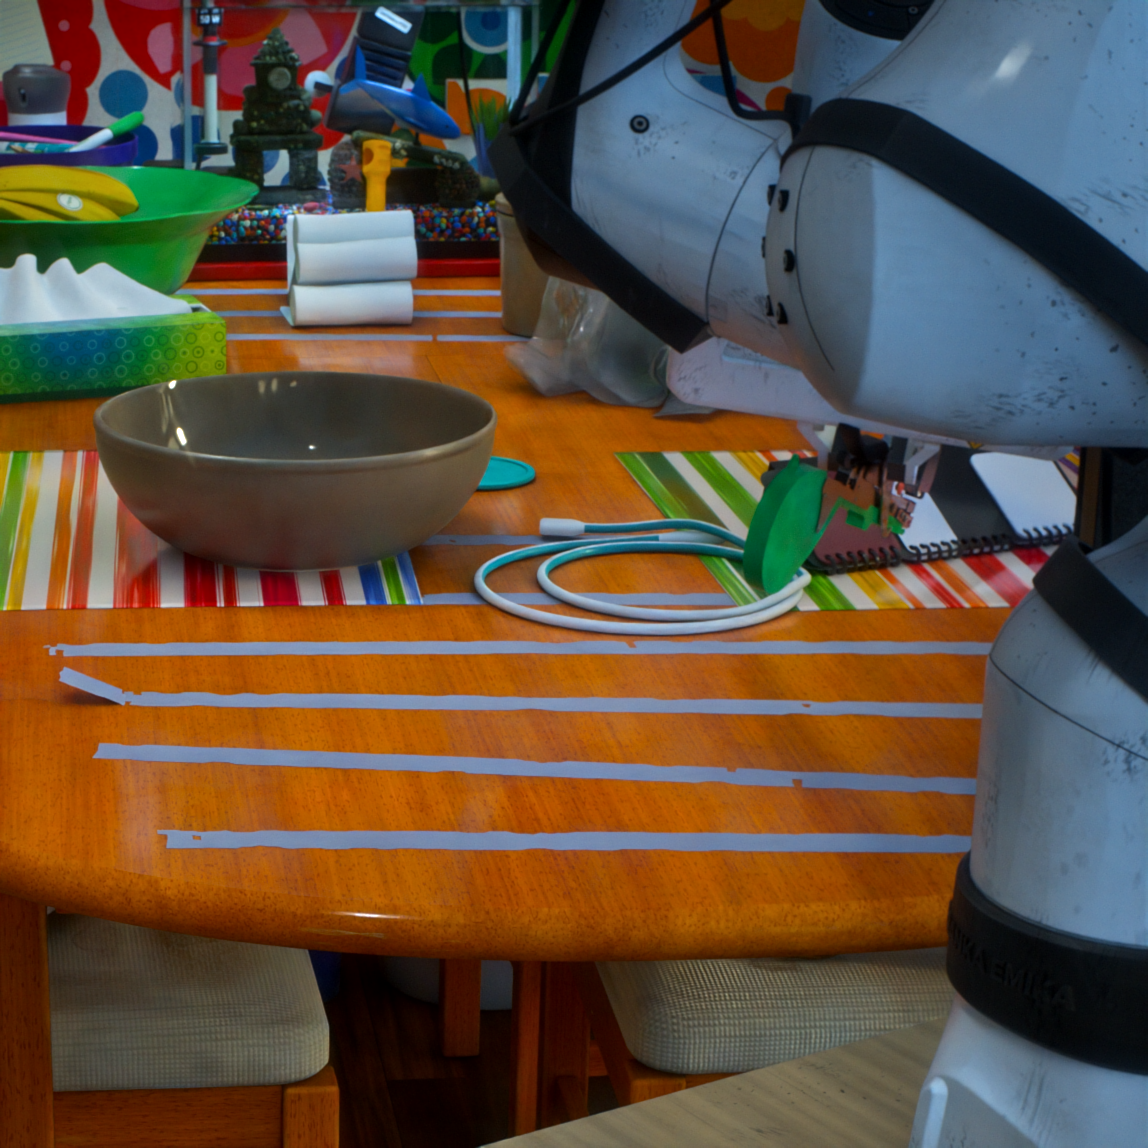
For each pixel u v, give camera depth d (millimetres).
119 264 2475
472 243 2750
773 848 1413
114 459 1823
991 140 806
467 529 1935
